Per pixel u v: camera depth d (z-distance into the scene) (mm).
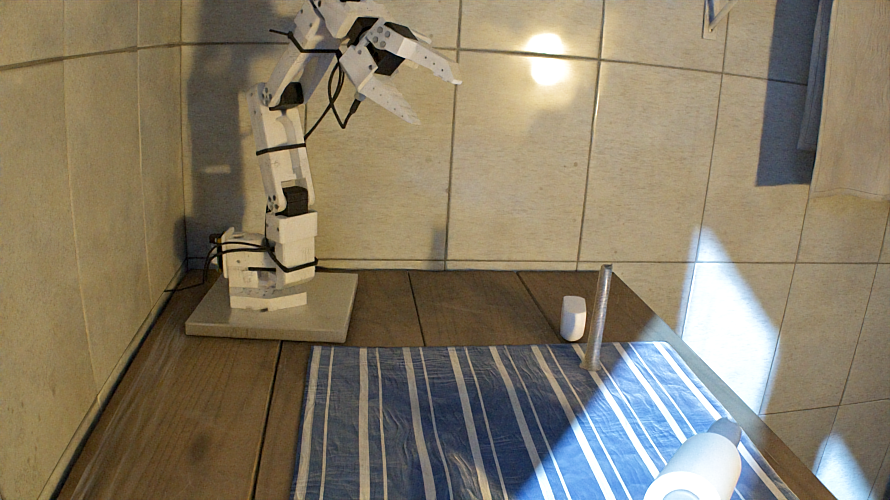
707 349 1120
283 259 746
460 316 829
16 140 402
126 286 661
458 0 882
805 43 972
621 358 740
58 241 484
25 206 422
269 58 869
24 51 400
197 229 926
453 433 578
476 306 863
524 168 971
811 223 1076
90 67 532
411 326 792
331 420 587
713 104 982
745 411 637
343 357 703
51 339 468
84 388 533
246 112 887
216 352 692
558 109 951
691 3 927
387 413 606
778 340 1143
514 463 543
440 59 575
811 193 895
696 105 979
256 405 601
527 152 964
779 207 1056
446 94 921
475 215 982
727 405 648
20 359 411
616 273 1047
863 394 1226
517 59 920
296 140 748
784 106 1001
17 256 411
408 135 931
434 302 867
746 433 598
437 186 960
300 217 746
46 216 459
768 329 1129
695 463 417
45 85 442
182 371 647
